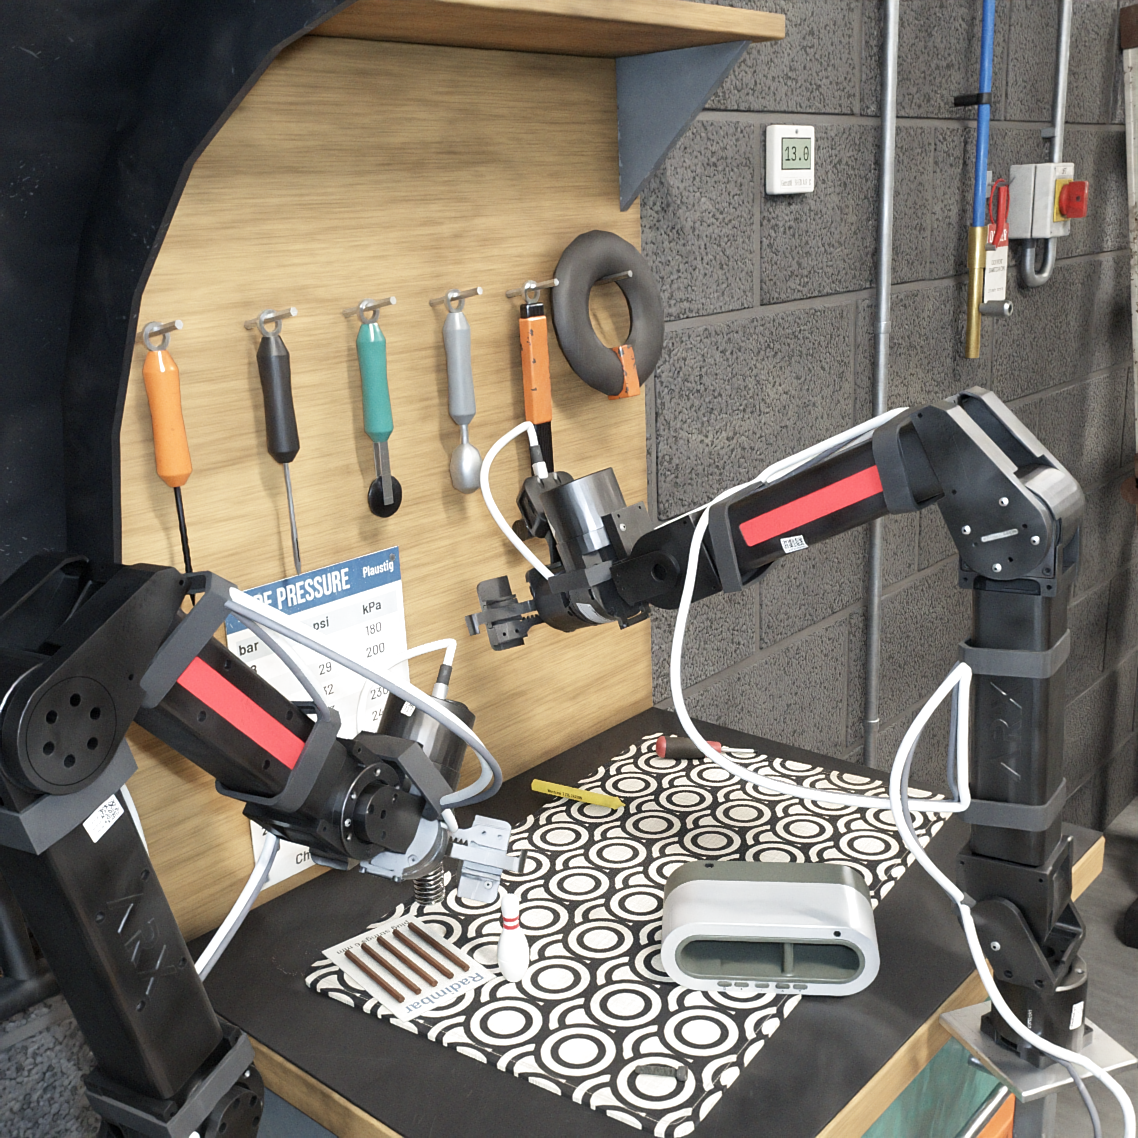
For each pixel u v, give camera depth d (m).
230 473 1.026
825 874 0.997
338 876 1.161
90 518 0.830
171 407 0.930
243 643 1.058
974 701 0.823
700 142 1.450
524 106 1.204
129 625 0.578
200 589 0.636
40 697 0.540
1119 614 2.851
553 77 1.226
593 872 1.140
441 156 1.138
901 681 2.067
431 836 0.830
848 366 1.776
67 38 0.626
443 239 1.155
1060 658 0.807
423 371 1.162
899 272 1.844
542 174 1.236
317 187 1.044
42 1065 1.007
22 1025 0.990
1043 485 0.775
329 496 1.104
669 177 1.419
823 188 1.657
